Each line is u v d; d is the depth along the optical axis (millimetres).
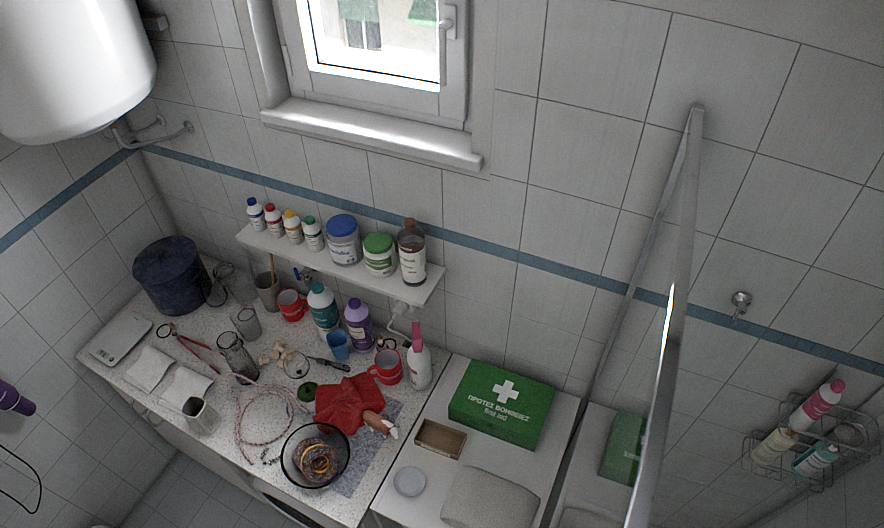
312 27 1072
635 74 768
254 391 1480
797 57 634
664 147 832
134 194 1632
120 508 1900
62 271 1432
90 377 1634
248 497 2065
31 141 935
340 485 1274
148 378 1492
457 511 1180
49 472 1521
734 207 845
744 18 635
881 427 1021
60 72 862
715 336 1073
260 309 1717
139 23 1024
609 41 749
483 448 1359
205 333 1636
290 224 1323
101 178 1484
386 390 1493
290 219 1322
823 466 1080
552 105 872
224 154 1395
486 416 1341
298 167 1291
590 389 1379
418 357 1395
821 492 1113
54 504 1560
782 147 733
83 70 895
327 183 1285
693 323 1076
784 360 1027
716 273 959
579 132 886
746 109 722
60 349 1487
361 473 1301
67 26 827
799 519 1286
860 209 732
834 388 922
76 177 1394
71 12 821
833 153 697
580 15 740
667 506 1741
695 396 1242
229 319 1683
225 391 1476
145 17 1100
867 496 1011
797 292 898
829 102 651
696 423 1319
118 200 1574
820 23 589
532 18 776
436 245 1270
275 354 1549
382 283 1274
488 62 868
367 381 1512
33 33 787
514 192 1047
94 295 1577
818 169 726
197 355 1542
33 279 1337
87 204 1460
